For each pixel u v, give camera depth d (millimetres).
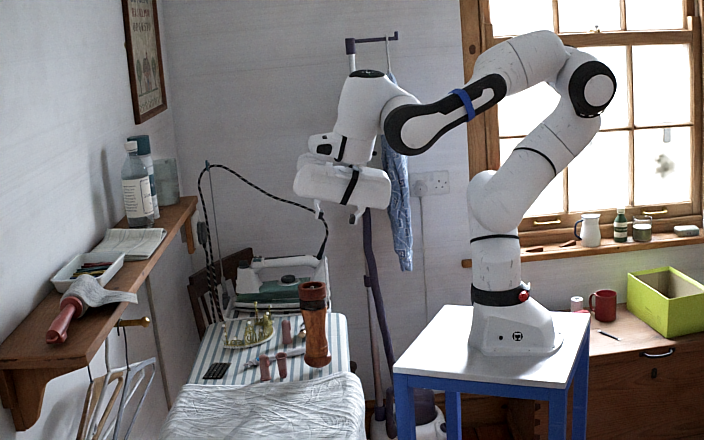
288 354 1831
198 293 2533
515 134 2947
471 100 1487
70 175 1602
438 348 1773
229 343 1945
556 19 2897
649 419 2598
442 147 2825
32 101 1404
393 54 2738
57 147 1531
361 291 2940
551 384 1560
